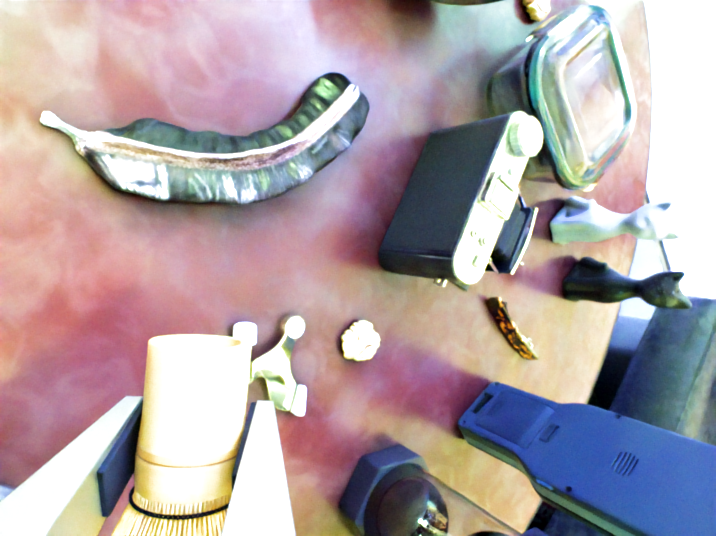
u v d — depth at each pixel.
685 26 1.708
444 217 0.323
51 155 0.242
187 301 0.287
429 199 0.345
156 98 0.267
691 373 1.016
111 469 0.123
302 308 0.333
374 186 0.359
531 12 0.433
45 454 0.252
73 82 0.244
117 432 0.131
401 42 0.360
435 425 0.420
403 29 0.360
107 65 0.252
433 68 0.381
